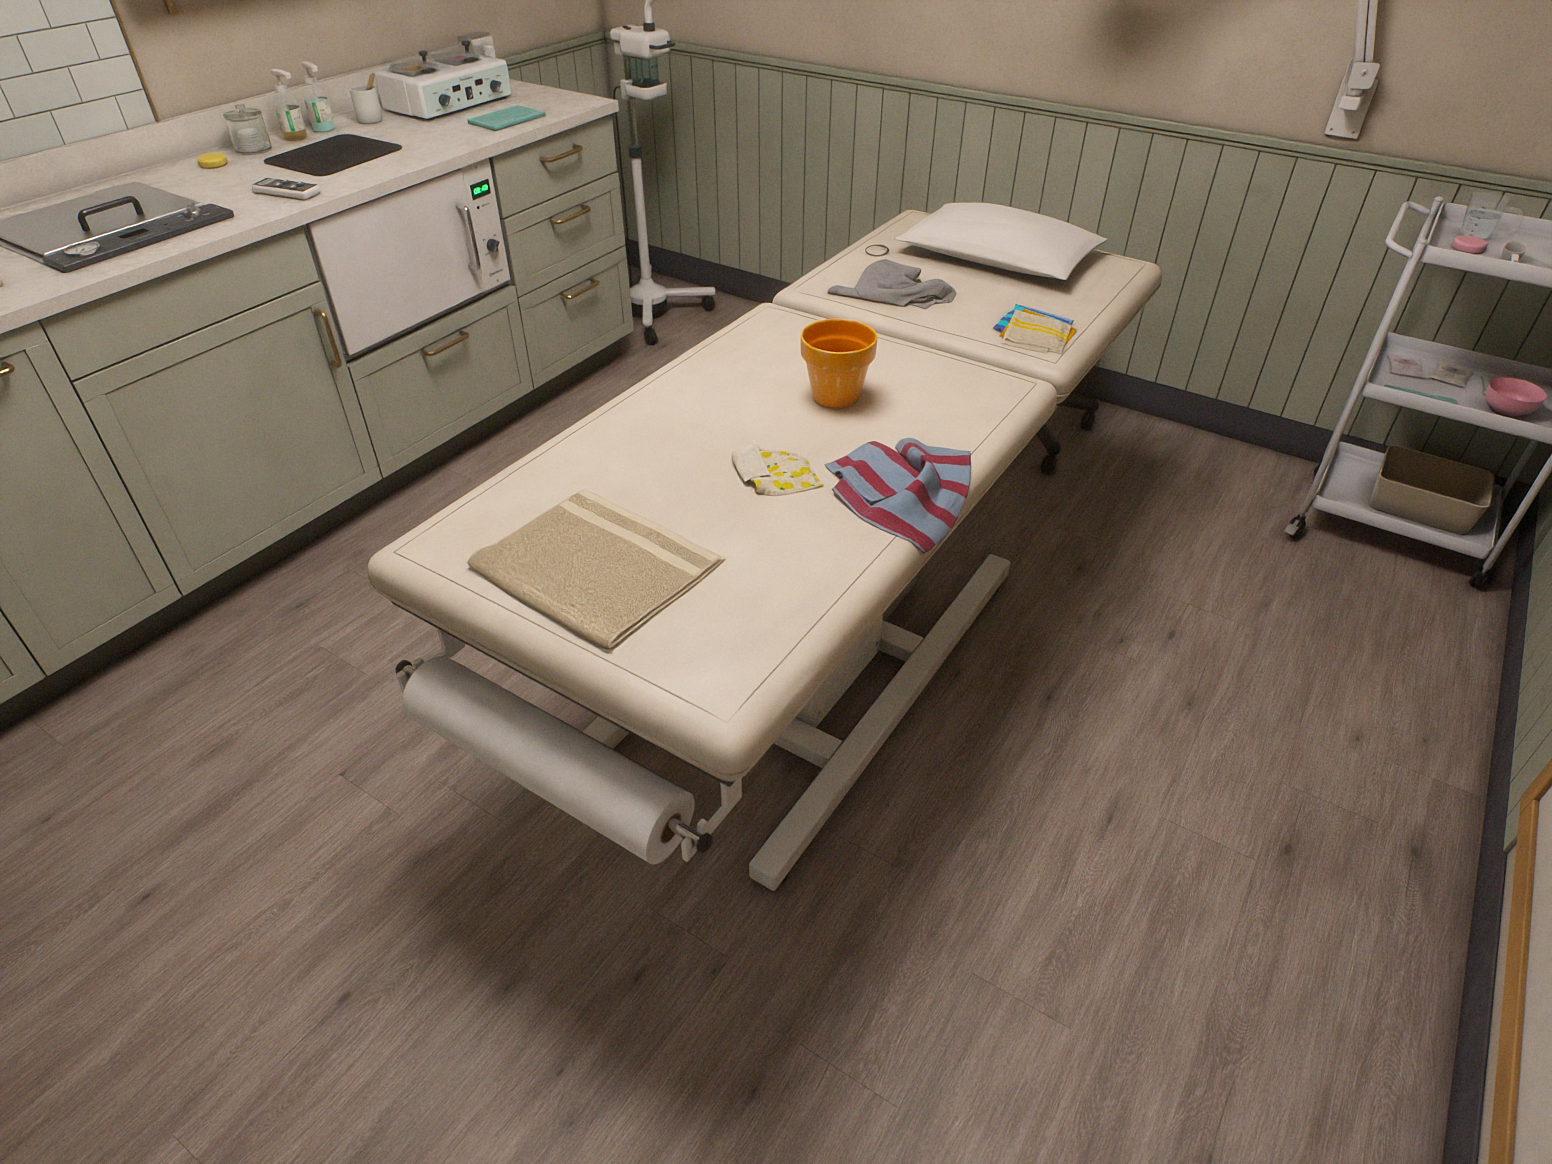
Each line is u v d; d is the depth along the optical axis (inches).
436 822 78.44
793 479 65.19
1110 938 70.90
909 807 79.65
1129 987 68.10
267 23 102.28
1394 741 85.07
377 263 97.25
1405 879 74.66
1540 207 93.50
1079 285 89.52
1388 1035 65.59
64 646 84.91
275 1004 67.05
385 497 112.48
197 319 84.52
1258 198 106.30
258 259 87.14
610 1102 62.24
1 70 85.00
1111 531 107.87
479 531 61.27
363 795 80.45
